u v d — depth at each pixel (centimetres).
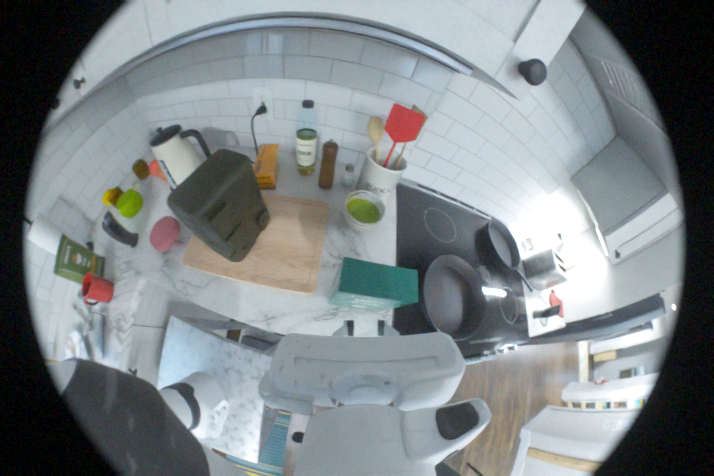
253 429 25.7
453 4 5.2
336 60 30.5
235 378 32.0
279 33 22.4
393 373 12.1
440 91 33.6
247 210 27.4
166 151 27.5
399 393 11.5
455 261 49.9
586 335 54.4
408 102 39.1
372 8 7.5
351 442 5.1
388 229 53.7
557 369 128.0
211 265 33.9
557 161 34.9
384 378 11.0
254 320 33.3
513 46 6.4
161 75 20.8
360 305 33.9
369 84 36.1
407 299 24.5
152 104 29.3
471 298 47.8
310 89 38.5
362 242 49.4
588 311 42.5
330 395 11.9
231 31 9.7
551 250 50.1
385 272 25.8
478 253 58.7
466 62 11.5
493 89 27.3
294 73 33.7
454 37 8.5
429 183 65.4
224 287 34.5
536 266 56.3
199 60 22.9
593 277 44.4
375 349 15.3
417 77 31.8
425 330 40.5
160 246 28.5
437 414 6.6
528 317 51.6
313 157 50.9
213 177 19.5
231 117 45.2
